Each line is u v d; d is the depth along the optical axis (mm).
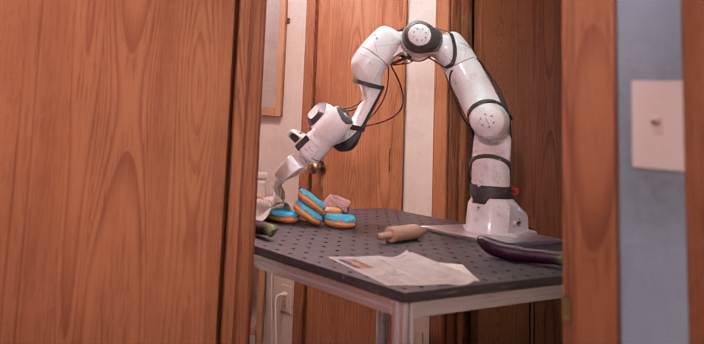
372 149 3162
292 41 3656
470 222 2305
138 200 1583
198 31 1708
